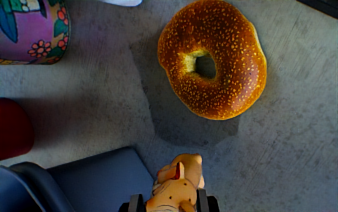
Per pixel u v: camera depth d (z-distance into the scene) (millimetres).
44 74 386
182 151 333
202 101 271
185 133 323
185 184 196
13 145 408
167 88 316
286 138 279
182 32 264
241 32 241
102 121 370
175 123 325
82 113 379
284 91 267
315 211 288
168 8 291
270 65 265
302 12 244
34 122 421
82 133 390
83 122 383
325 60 247
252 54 244
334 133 260
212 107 268
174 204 189
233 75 249
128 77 334
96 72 351
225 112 268
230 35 242
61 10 334
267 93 273
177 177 205
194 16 255
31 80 398
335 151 264
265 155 293
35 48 326
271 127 282
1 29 290
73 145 403
